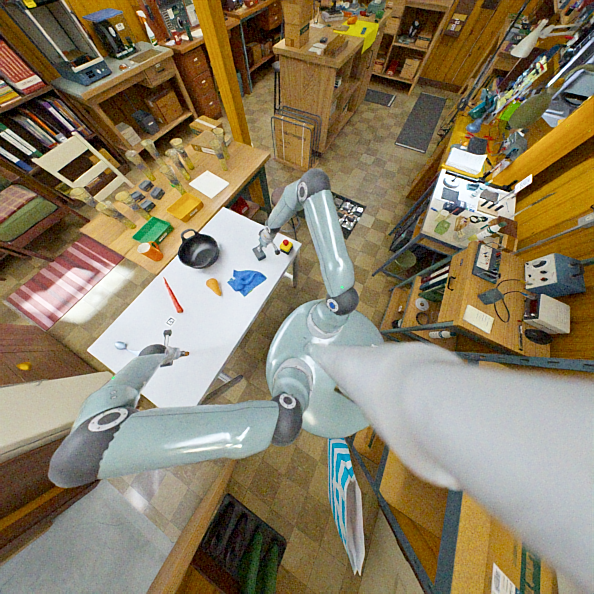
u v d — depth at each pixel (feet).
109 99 6.613
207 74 7.621
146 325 2.593
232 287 2.737
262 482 3.799
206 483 3.788
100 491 3.730
